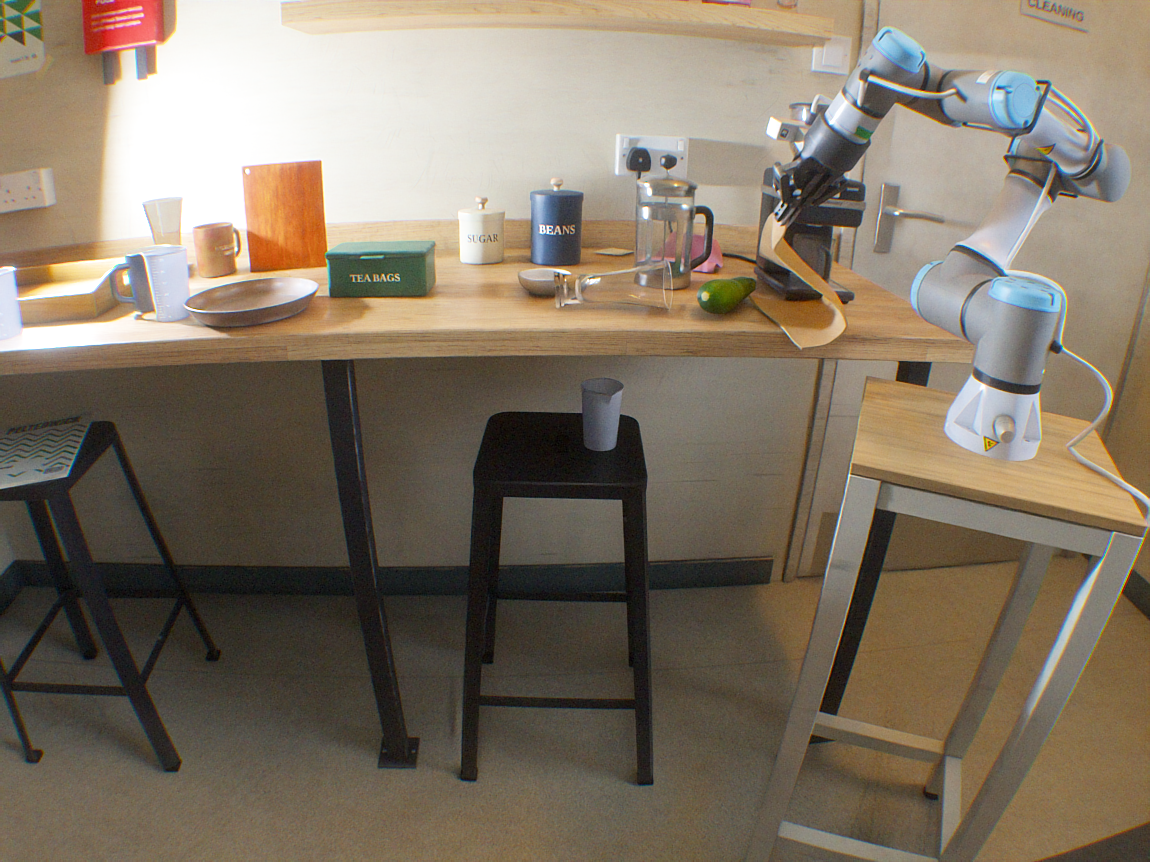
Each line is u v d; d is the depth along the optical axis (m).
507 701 1.257
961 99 0.696
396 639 1.692
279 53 1.253
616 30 1.304
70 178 1.293
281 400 1.587
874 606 1.860
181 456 1.619
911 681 1.593
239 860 1.100
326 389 1.000
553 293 1.100
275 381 1.565
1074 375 1.773
